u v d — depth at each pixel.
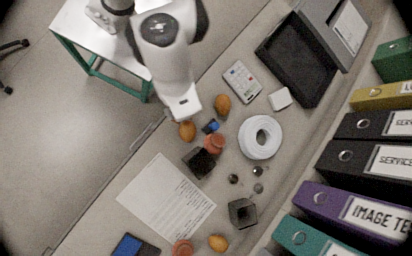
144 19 0.323
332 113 0.876
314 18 0.926
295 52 0.859
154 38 0.312
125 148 1.489
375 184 0.274
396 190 0.246
